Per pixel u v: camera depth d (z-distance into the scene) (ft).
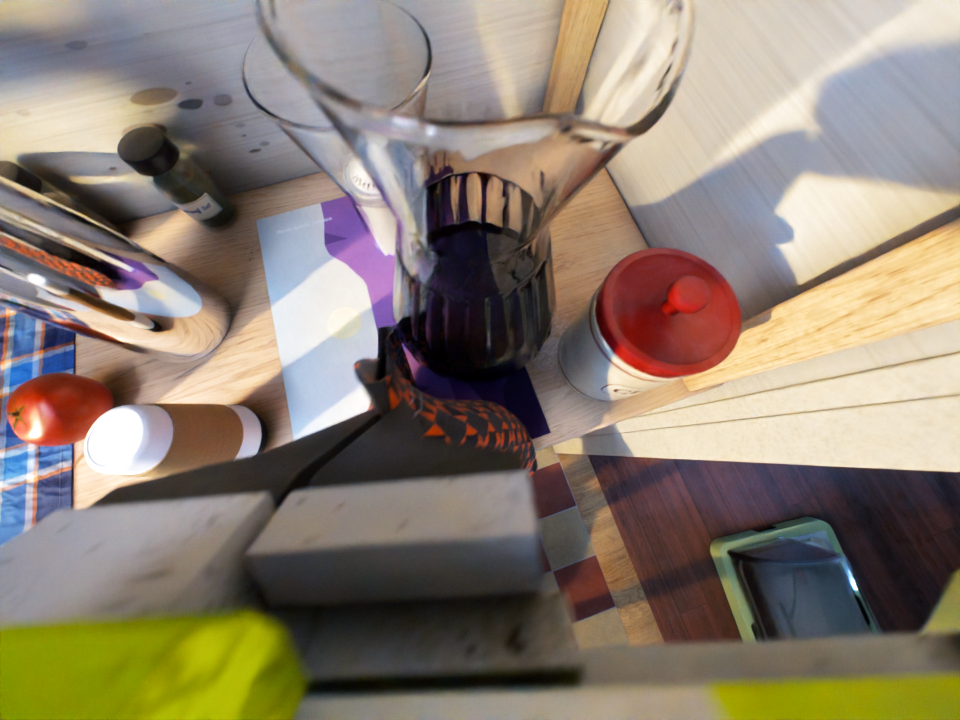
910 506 3.554
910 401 0.649
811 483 3.621
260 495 0.169
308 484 0.205
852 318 0.594
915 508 3.548
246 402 1.065
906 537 3.470
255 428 0.970
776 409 0.929
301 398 1.065
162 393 1.074
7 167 0.939
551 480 3.636
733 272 0.940
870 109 0.587
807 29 0.635
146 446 0.693
